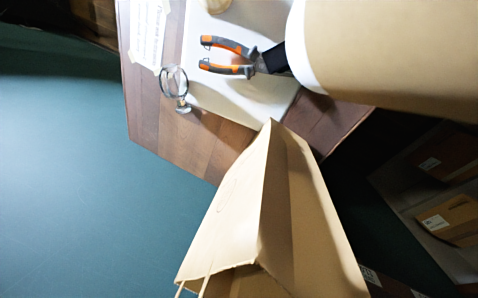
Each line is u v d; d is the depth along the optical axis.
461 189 0.632
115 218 0.296
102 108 0.574
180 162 0.470
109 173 0.370
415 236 0.695
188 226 0.345
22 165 0.299
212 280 0.208
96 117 0.518
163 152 0.470
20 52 0.674
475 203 0.587
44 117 0.424
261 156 0.176
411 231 0.719
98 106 0.574
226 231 0.127
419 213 0.765
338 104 0.253
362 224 0.616
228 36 0.248
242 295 0.184
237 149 0.374
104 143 0.440
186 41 0.272
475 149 0.667
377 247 0.530
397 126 0.975
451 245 0.741
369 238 0.556
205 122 0.360
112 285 0.219
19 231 0.222
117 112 0.593
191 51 0.280
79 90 0.611
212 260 0.116
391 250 0.546
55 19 1.177
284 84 0.263
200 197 0.426
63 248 0.229
